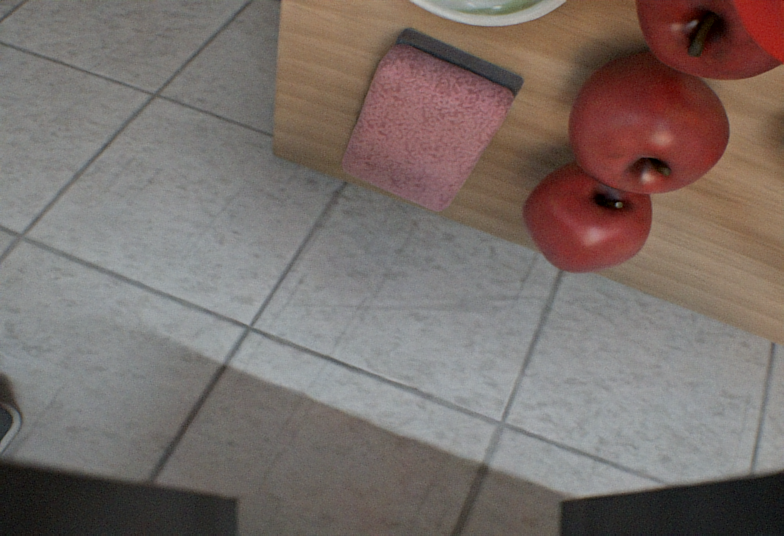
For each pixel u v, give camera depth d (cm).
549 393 43.3
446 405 42.0
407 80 35.2
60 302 41.9
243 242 46.0
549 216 36.6
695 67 26.1
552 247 37.2
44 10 55.2
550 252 37.7
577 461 41.2
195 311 42.9
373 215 48.6
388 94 36.4
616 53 33.6
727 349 46.9
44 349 40.2
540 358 44.5
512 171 43.0
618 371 44.8
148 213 46.2
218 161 49.2
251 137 50.8
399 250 47.4
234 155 49.7
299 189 48.9
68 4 56.0
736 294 44.8
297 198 48.5
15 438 37.2
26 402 38.4
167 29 55.8
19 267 42.8
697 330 47.4
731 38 24.4
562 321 46.2
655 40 26.3
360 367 42.5
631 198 36.8
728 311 46.5
